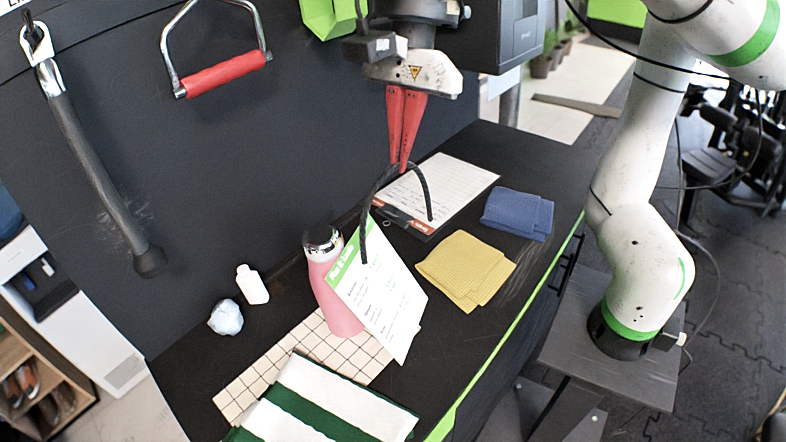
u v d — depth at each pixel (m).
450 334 0.608
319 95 0.697
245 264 0.706
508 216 0.821
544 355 0.652
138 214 0.493
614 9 5.681
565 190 0.891
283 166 0.696
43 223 0.370
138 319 0.543
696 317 1.480
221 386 0.549
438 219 0.839
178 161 0.521
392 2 0.342
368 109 0.819
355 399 0.514
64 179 0.381
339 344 0.608
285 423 0.492
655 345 0.599
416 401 0.519
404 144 0.449
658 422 1.143
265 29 0.548
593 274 0.791
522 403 1.314
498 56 0.751
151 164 0.485
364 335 0.619
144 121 0.453
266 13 0.536
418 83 0.394
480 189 0.915
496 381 0.933
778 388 1.063
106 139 0.415
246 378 0.561
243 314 0.671
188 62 0.471
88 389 1.303
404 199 0.909
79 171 0.396
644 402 0.540
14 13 0.245
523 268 0.706
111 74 0.387
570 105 3.452
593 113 3.290
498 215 0.824
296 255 0.791
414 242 0.793
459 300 0.661
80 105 0.367
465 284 0.681
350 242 0.535
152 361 0.586
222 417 0.505
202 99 0.514
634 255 0.536
